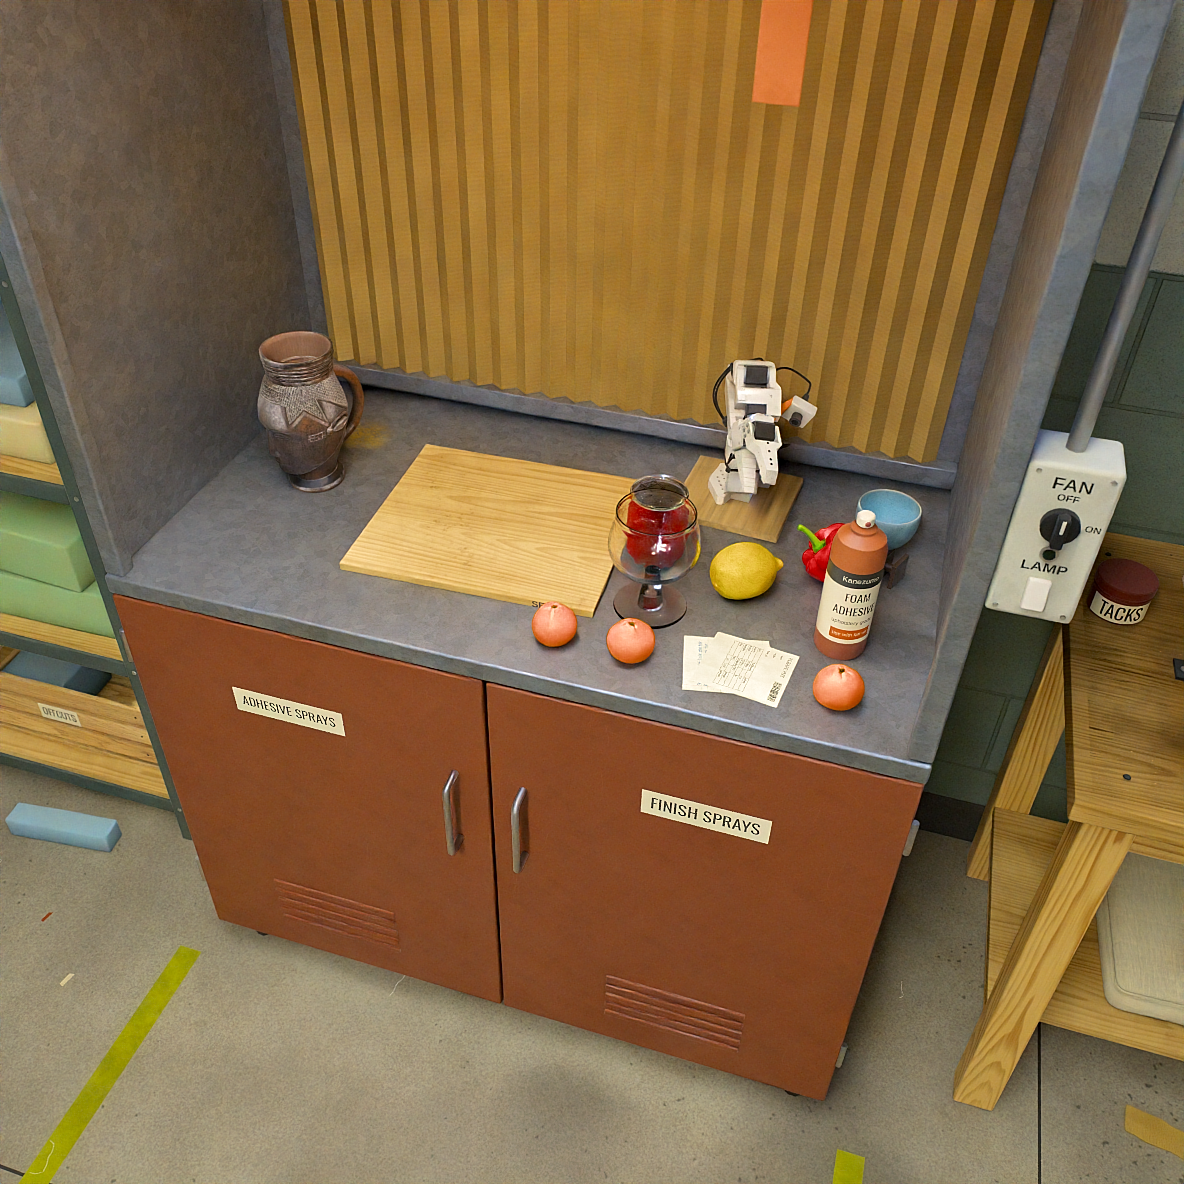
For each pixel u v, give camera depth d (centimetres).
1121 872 188.9
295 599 147.5
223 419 168.4
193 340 157.3
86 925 209.2
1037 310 93.4
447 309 176.0
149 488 154.5
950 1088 188.3
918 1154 179.7
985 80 134.5
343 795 165.2
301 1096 184.9
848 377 162.7
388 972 202.9
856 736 130.4
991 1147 180.8
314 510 163.3
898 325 156.3
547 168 157.1
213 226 156.3
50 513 191.9
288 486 167.9
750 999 165.8
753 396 147.7
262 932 207.5
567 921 167.7
